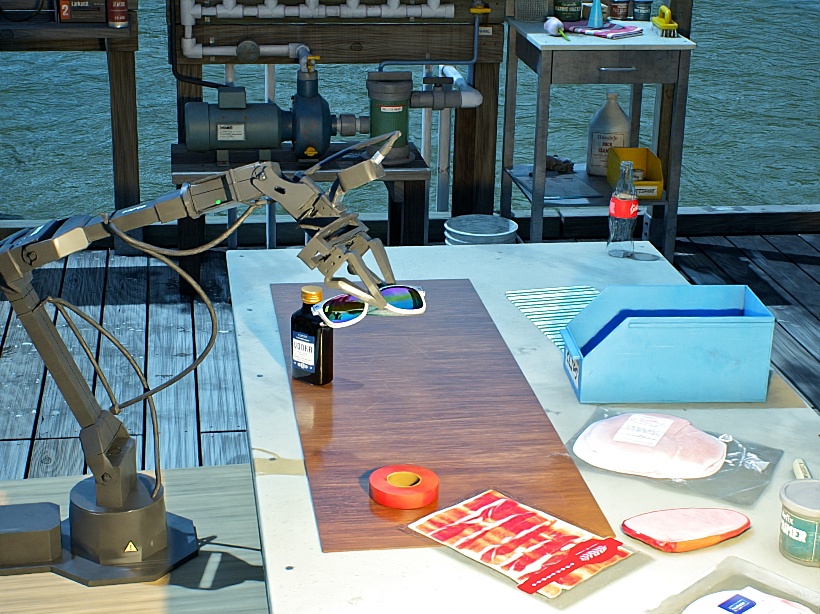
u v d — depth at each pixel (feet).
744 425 7.080
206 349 6.628
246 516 7.181
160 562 6.700
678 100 16.894
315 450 6.703
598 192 17.545
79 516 6.662
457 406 7.188
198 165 16.904
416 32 17.844
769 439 6.941
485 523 6.094
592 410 7.202
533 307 8.497
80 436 6.607
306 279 8.877
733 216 19.628
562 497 6.334
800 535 5.826
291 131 16.983
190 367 6.686
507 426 6.988
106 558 6.664
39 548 6.662
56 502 7.269
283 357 7.736
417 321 8.244
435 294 8.659
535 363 7.739
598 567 5.786
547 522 6.112
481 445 6.791
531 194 17.437
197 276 17.019
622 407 7.243
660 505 6.306
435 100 17.148
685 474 6.547
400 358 7.738
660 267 9.236
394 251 9.410
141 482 6.883
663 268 9.219
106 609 6.383
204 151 16.993
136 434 13.618
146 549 6.719
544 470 6.569
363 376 7.505
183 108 17.822
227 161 17.017
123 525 6.631
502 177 18.643
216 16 17.318
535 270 9.128
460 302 8.543
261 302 8.493
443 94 17.163
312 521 6.106
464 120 17.838
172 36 17.322
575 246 9.590
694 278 18.018
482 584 5.675
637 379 7.251
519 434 6.909
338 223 6.190
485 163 18.579
